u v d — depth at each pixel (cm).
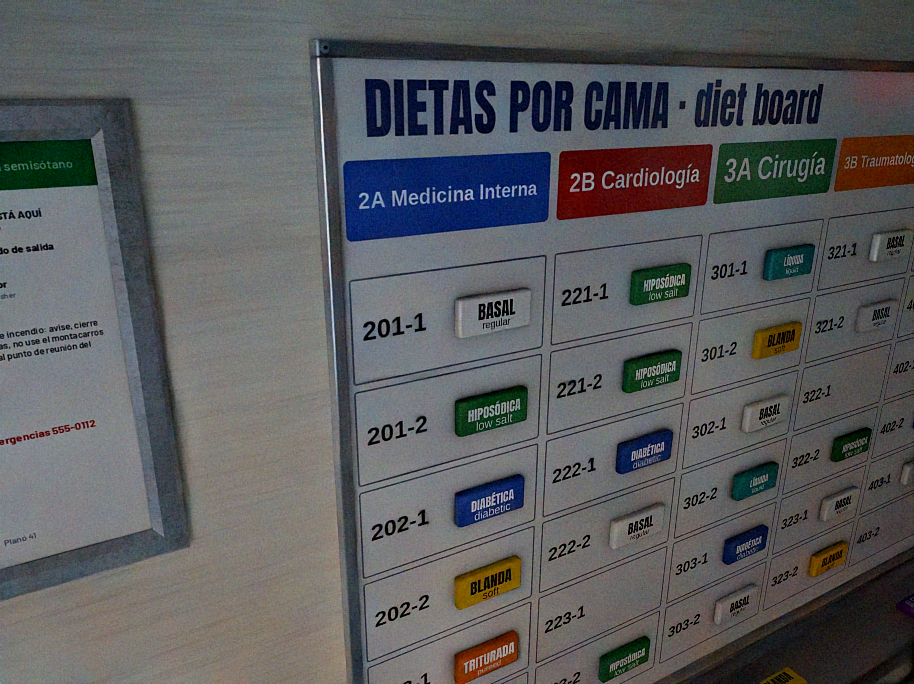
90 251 49.4
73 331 50.3
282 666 67.9
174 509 57.0
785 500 101.6
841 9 81.0
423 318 63.1
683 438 86.1
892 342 104.1
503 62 60.0
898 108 89.0
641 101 68.4
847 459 107.1
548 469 76.1
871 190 91.0
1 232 46.5
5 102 44.3
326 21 53.4
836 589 116.5
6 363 48.8
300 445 62.2
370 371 61.9
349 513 64.5
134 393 53.3
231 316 56.0
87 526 54.6
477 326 64.9
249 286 56.1
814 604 114.0
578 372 74.3
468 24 59.0
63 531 53.8
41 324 49.1
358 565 67.2
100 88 47.4
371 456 64.5
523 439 73.1
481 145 61.1
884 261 97.1
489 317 65.2
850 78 82.8
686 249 77.2
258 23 51.1
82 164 47.7
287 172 55.1
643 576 89.9
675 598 94.8
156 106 49.3
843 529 112.6
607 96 66.2
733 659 108.1
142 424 54.0
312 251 57.8
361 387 61.9
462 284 64.1
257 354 58.0
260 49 51.6
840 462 106.3
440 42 58.3
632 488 84.0
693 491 90.1
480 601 75.0
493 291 66.0
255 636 65.5
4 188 45.9
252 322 57.0
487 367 68.2
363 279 59.1
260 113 52.9
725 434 90.1
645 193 71.9
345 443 62.2
